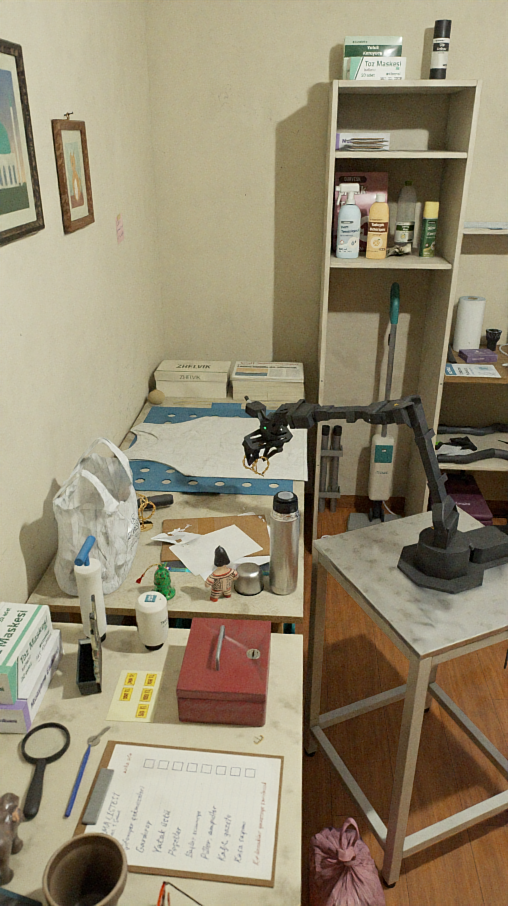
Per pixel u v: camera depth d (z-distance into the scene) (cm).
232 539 183.2
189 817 108.9
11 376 150.9
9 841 99.0
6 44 138.2
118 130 230.1
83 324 199.6
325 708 227.0
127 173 243.4
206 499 204.6
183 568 171.7
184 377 280.1
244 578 160.1
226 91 270.7
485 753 196.7
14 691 122.9
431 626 146.2
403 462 334.6
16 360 153.3
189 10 259.6
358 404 323.0
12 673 121.8
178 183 287.2
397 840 164.3
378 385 318.1
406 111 267.8
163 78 270.4
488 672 242.3
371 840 184.5
